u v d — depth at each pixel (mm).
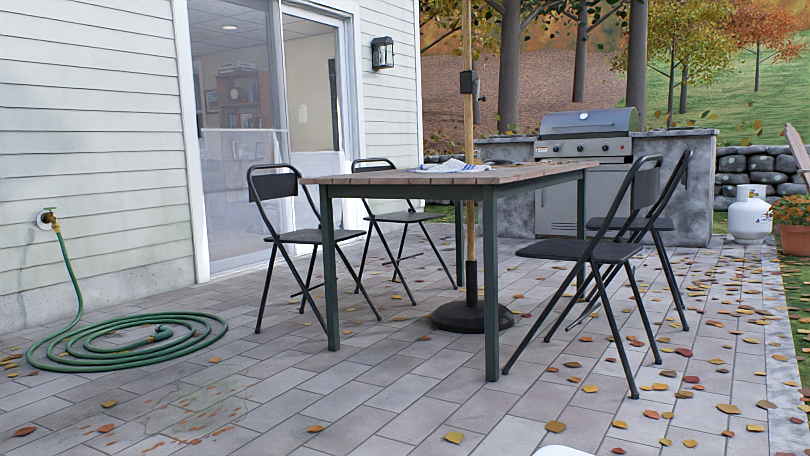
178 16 3578
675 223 4477
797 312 2725
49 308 3015
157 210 3534
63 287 3072
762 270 3579
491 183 1874
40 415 1914
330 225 2349
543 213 4996
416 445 1630
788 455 1500
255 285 3699
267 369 2248
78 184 3111
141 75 3402
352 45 5150
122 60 3294
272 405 1925
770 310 2755
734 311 2771
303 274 3979
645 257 4124
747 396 1860
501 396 1928
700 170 4334
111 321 2956
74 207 3098
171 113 3589
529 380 2050
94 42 3149
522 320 2753
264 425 1785
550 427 1696
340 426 1760
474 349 2384
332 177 2266
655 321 2663
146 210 3470
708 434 1631
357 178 2152
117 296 3337
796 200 3914
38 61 2908
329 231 2345
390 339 2549
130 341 2657
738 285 3252
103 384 2159
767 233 4421
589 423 1721
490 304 2005
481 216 5328
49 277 3003
